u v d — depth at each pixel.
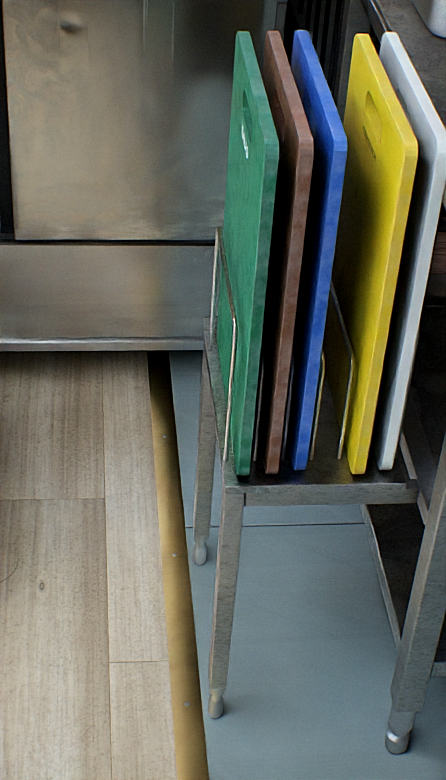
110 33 1.966
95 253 2.234
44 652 1.877
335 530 2.119
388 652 1.915
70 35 1.962
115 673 1.854
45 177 2.109
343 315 1.586
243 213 1.437
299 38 1.473
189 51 1.996
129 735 1.769
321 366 1.482
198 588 1.997
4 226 2.190
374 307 1.414
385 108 1.352
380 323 1.400
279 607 1.975
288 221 1.340
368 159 1.436
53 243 2.223
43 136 2.063
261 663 1.885
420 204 1.349
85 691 1.825
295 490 1.533
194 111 2.060
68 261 2.239
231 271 1.564
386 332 1.409
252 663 1.884
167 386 2.401
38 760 1.728
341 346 1.601
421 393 2.102
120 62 1.997
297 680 1.863
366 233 1.450
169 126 2.073
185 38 1.982
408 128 1.299
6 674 1.841
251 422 1.473
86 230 2.179
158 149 2.096
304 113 1.314
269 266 1.484
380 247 1.382
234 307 1.464
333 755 1.762
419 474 1.576
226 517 1.552
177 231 2.197
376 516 1.860
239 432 1.498
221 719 1.800
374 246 1.411
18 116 2.038
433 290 2.568
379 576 1.792
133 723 1.785
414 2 1.661
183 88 2.033
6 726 1.769
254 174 1.339
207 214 2.181
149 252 2.243
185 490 2.177
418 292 1.388
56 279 2.260
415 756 1.768
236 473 1.533
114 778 1.712
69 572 2.009
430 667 1.648
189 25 1.969
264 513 2.142
